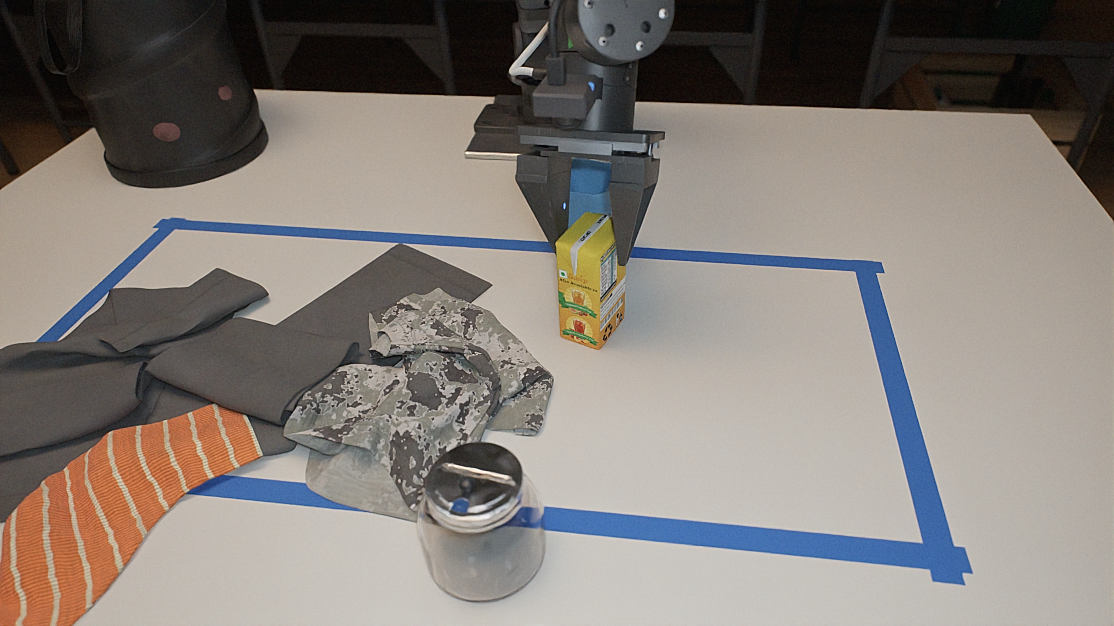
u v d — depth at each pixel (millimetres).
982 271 714
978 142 923
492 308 695
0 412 593
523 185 556
